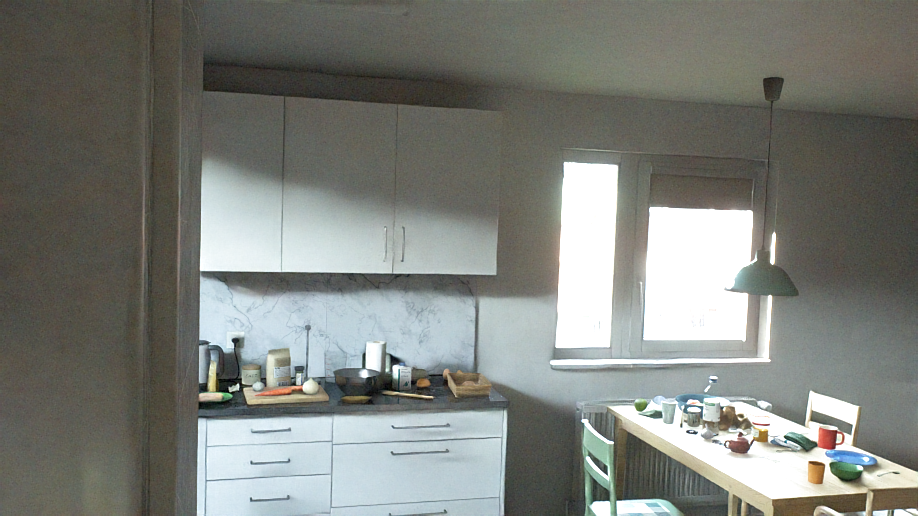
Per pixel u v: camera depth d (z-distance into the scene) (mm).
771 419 4288
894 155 5029
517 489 4531
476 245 3994
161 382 193
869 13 2541
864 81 3757
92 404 171
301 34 3162
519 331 4463
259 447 3543
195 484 287
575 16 2716
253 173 3690
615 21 2766
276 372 3853
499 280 4410
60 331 169
